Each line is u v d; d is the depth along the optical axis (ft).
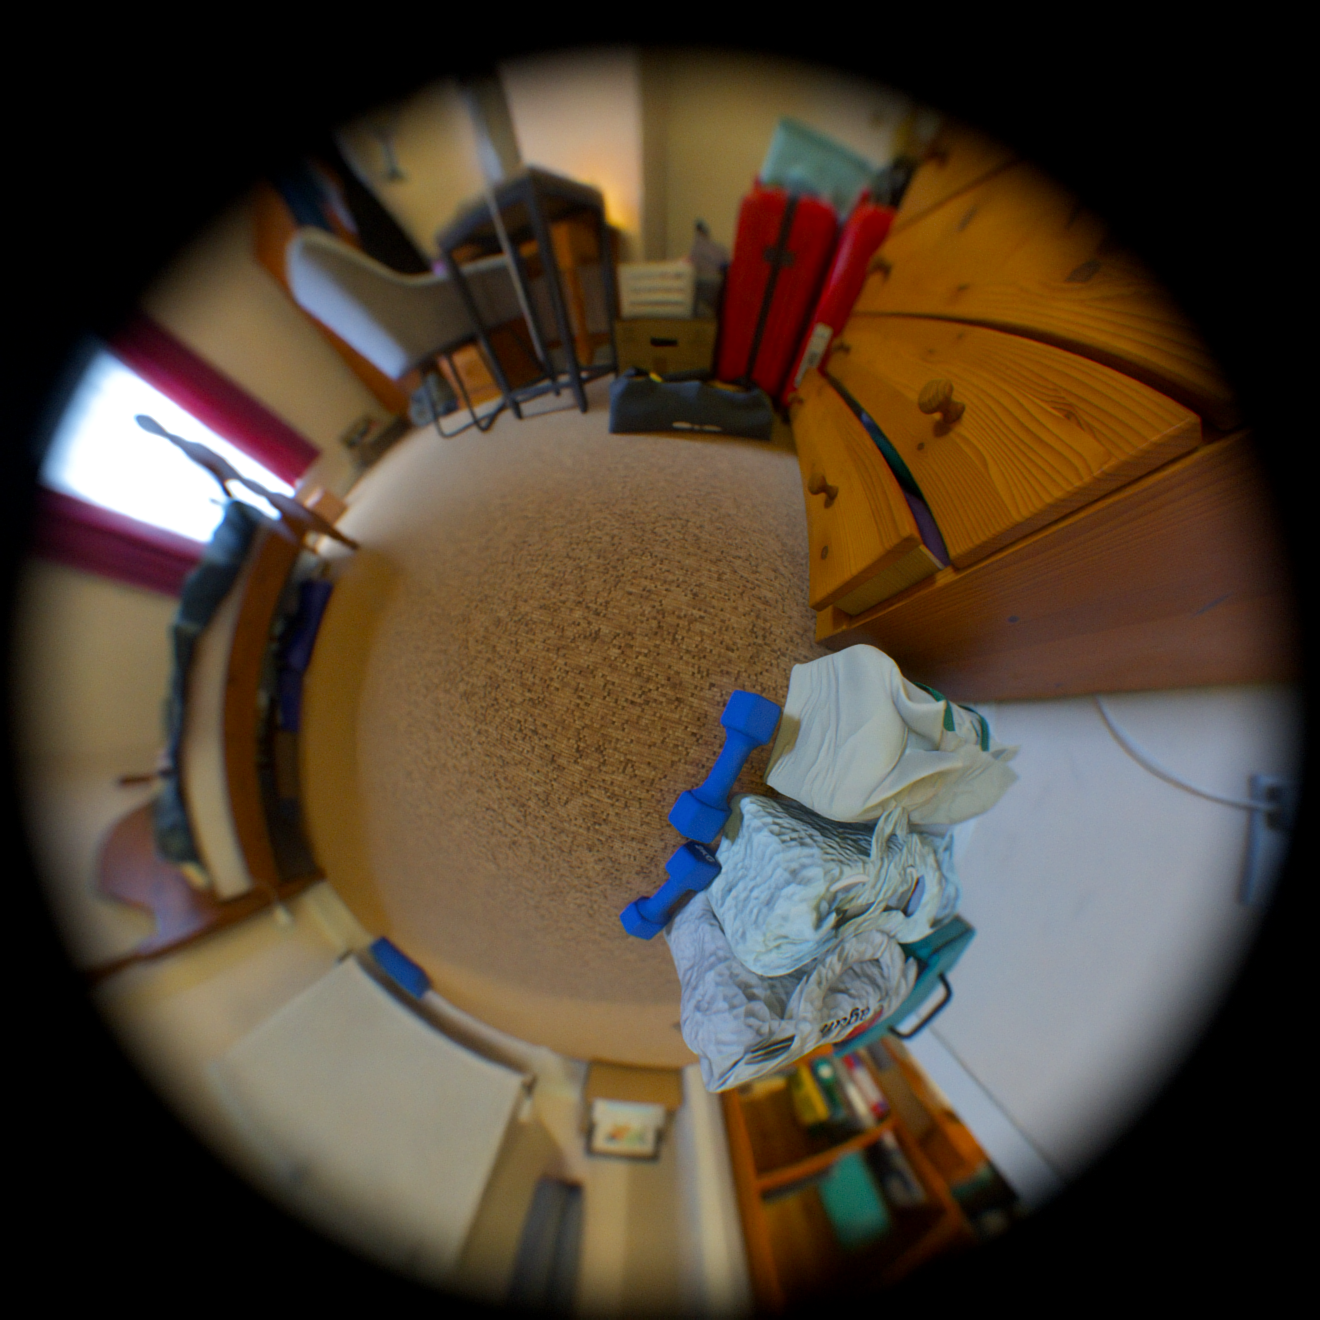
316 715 1.055
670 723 1.071
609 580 1.142
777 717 0.857
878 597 0.630
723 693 1.083
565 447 1.310
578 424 1.371
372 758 1.027
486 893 0.941
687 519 1.186
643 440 1.303
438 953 0.773
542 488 1.241
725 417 1.099
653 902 0.842
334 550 1.407
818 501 0.782
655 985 0.844
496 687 1.089
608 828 1.018
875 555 0.438
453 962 0.771
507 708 1.078
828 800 0.566
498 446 1.376
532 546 1.176
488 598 1.143
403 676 1.099
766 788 1.035
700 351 0.785
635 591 1.135
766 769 1.017
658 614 1.122
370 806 0.973
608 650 1.105
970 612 0.310
